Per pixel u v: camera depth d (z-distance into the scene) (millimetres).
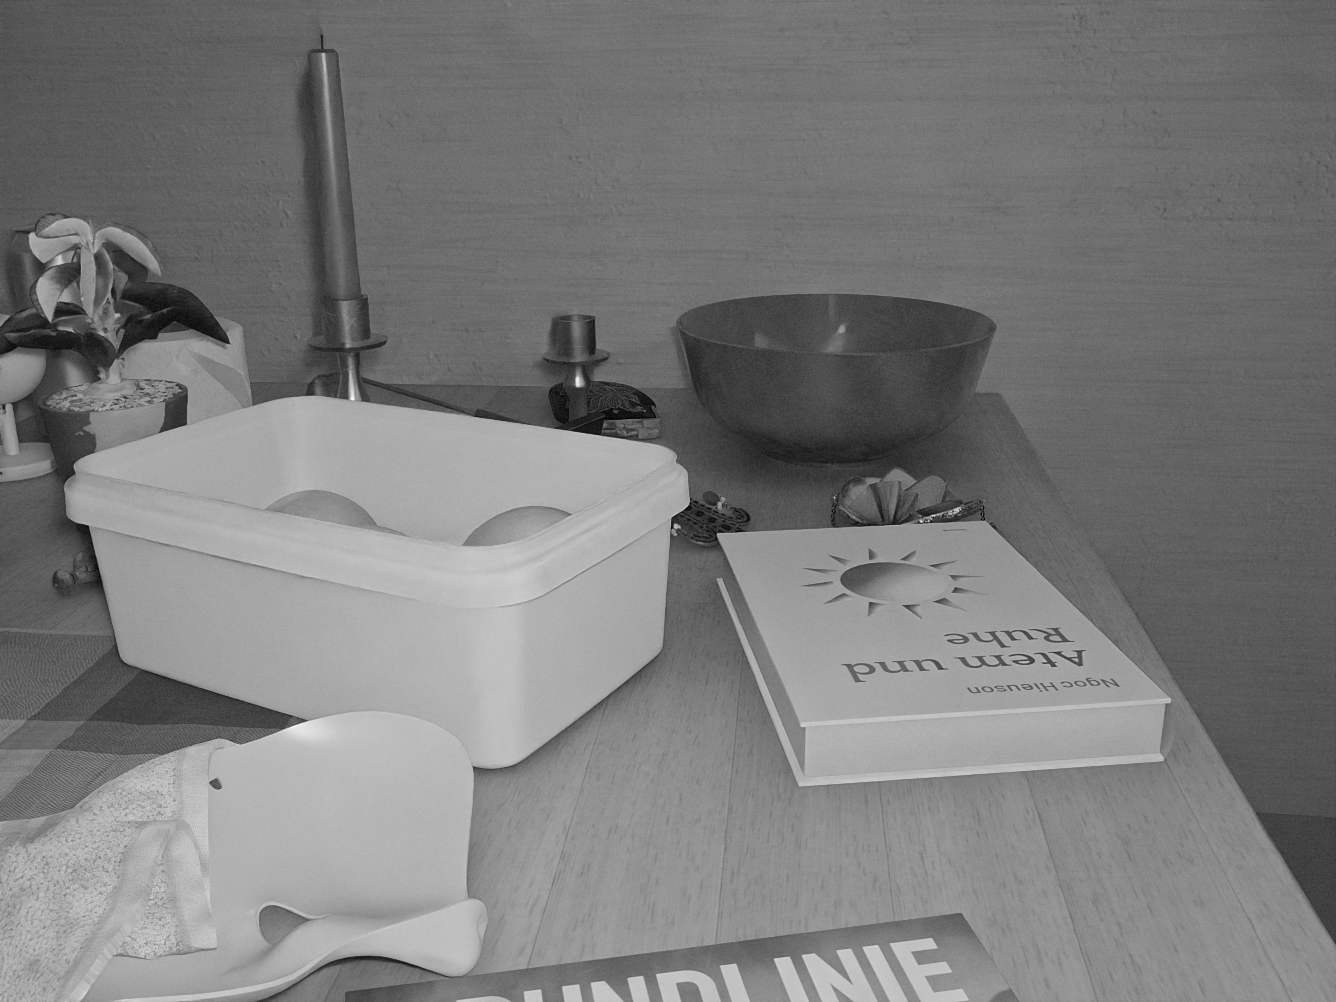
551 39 1161
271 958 425
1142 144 1144
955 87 1143
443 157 1202
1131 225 1166
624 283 1223
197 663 623
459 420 712
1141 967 438
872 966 432
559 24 1157
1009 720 554
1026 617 639
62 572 746
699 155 1181
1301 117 1126
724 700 623
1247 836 511
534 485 697
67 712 613
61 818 511
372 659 563
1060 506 890
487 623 530
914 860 497
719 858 499
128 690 633
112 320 832
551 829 519
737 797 541
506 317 1243
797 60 1148
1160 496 1241
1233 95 1125
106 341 814
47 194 1246
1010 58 1132
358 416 744
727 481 948
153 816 466
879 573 695
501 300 1239
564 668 575
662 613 654
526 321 1243
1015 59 1132
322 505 672
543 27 1159
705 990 421
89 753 573
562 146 1189
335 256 800
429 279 1239
